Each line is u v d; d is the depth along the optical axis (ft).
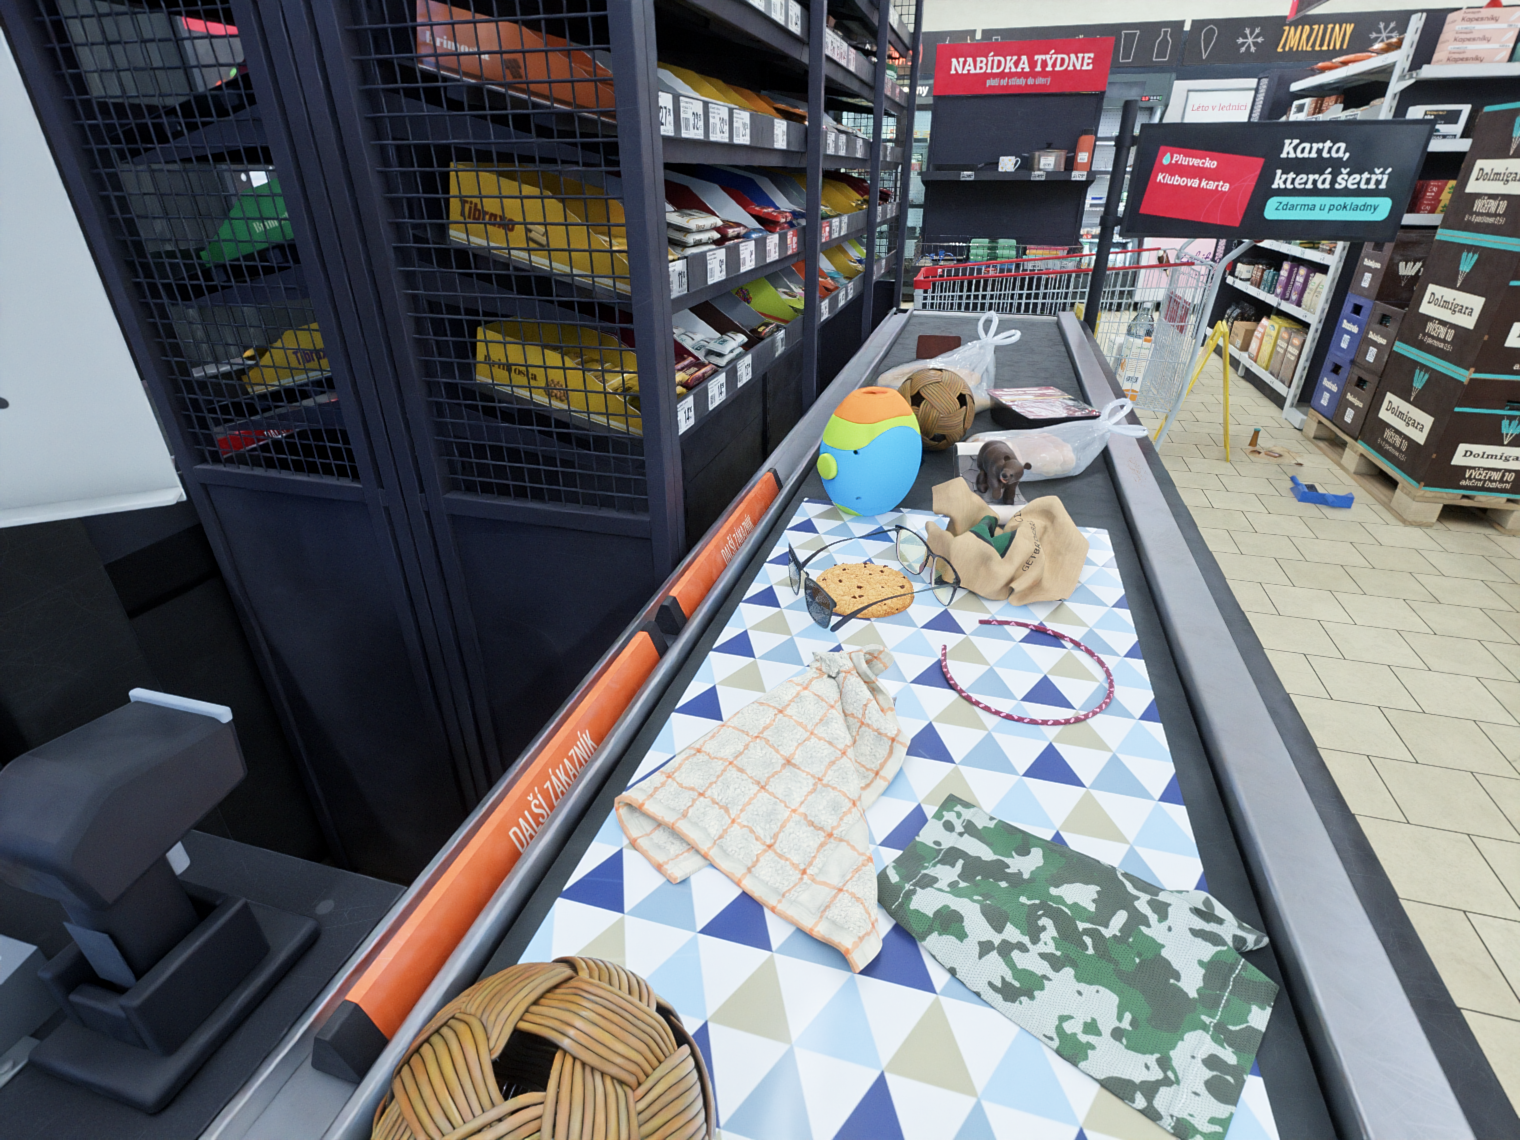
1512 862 4.913
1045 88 13.644
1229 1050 1.266
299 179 2.698
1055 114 13.887
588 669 3.428
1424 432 9.442
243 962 1.397
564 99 2.514
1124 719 2.047
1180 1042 1.278
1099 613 2.540
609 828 1.708
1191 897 1.516
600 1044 0.885
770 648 2.355
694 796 1.703
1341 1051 1.213
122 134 2.969
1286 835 1.608
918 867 1.584
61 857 1.088
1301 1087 1.225
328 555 3.550
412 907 1.499
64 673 1.949
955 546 2.616
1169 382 8.307
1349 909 1.446
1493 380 8.692
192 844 1.746
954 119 14.348
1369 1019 1.258
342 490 3.299
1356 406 11.190
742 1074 1.241
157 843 1.218
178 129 2.897
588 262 2.747
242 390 3.631
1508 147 8.547
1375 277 11.112
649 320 2.564
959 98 14.175
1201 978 1.374
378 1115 0.936
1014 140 14.241
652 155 2.400
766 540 3.055
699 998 1.356
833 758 1.770
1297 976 1.357
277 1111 1.201
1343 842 1.652
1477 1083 1.216
